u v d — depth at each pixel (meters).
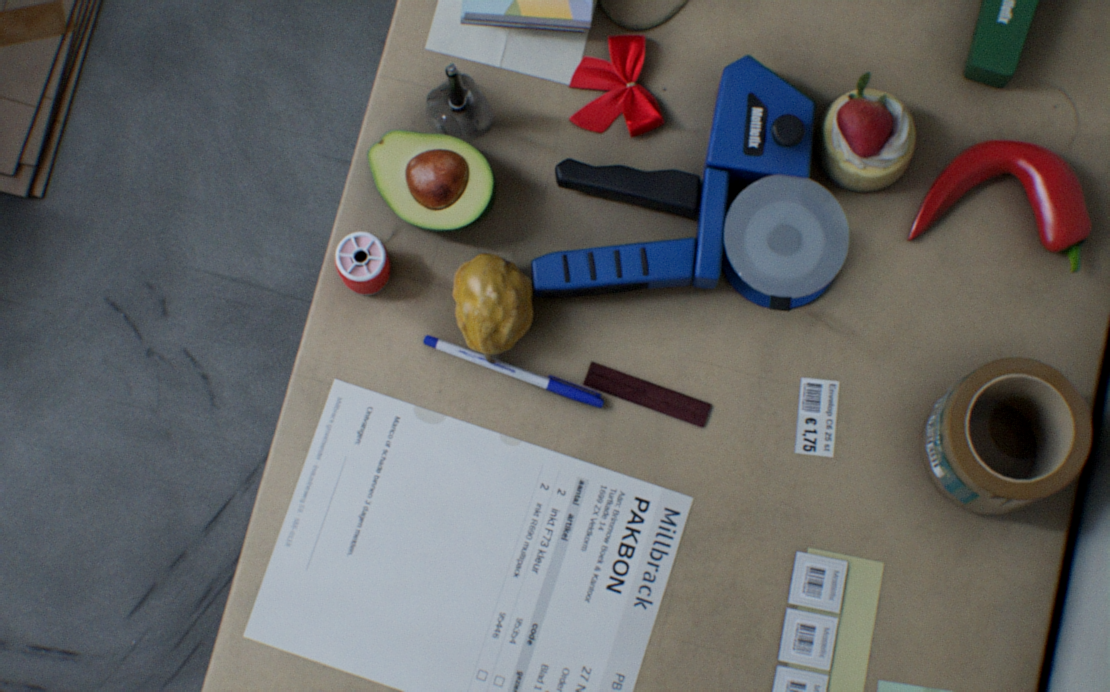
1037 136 1.516
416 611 1.440
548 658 1.434
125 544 2.348
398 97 1.521
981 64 1.490
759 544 1.452
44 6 2.444
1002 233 1.500
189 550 2.347
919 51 1.529
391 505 1.456
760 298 1.485
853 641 1.437
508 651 1.435
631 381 1.474
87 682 2.316
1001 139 1.515
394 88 1.522
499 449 1.465
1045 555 1.451
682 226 1.501
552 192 1.506
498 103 1.520
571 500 1.457
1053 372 1.376
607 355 1.480
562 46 1.529
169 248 2.422
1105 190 1.507
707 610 1.442
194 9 2.485
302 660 1.434
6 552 2.346
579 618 1.440
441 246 1.497
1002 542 1.452
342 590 1.443
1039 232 1.479
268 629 1.438
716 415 1.471
